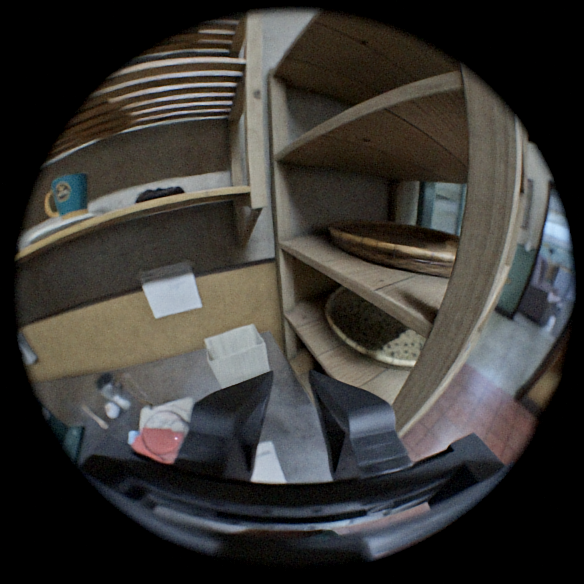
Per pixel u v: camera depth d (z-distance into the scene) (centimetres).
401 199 70.3
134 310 46.2
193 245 48.5
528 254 129.1
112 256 37.6
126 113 19.1
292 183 53.6
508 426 60.1
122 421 31.7
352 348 45.5
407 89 10.3
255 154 25.3
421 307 19.9
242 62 16.3
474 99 5.7
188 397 43.9
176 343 57.3
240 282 59.8
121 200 33.6
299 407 43.0
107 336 43.6
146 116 23.6
